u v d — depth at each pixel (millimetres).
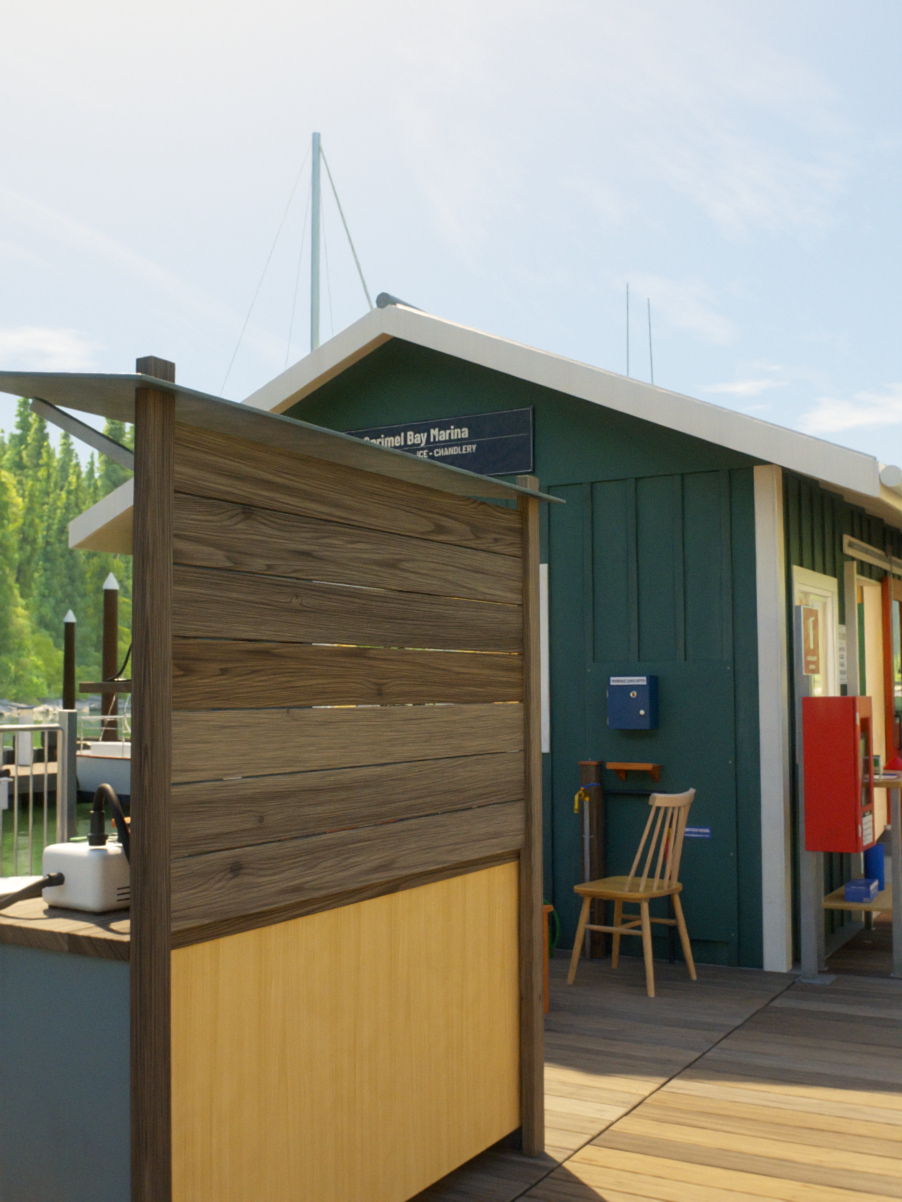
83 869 2573
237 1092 2571
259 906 2612
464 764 3383
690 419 5979
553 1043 4792
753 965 6040
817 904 6004
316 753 2808
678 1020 5106
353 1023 2941
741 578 6187
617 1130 3822
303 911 2781
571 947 6525
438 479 3554
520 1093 3655
